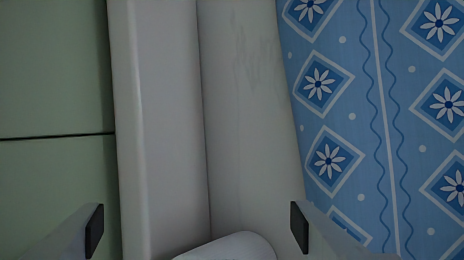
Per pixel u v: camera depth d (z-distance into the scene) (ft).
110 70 1.271
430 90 1.163
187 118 1.345
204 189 1.391
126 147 1.209
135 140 1.199
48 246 0.637
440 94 1.156
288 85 1.276
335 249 0.627
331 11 1.198
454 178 1.149
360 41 1.189
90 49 1.222
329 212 1.191
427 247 1.164
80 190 1.176
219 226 1.407
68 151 1.154
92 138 1.214
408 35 1.175
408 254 1.171
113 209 1.257
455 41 1.140
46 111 1.111
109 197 1.248
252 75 1.357
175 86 1.310
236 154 1.381
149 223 1.204
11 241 1.031
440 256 1.156
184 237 1.309
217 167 1.404
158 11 1.271
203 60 1.413
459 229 1.143
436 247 1.159
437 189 1.161
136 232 1.204
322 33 1.202
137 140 1.198
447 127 1.152
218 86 1.397
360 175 1.174
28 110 1.075
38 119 1.093
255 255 1.268
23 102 1.066
